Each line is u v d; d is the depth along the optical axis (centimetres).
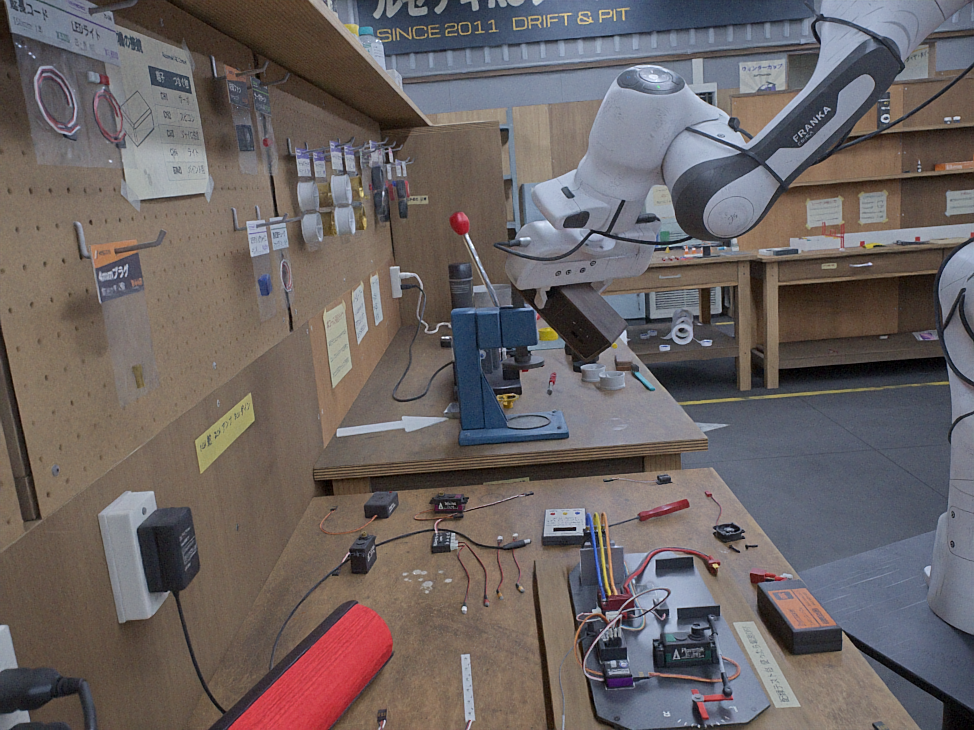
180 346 77.7
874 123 451.8
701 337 463.5
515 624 83.7
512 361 132.8
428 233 248.8
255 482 97.2
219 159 93.3
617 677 67.9
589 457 125.0
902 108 449.9
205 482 81.3
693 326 497.7
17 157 53.0
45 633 51.9
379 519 113.7
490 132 242.3
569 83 647.7
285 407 113.2
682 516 106.3
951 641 79.5
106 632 59.6
